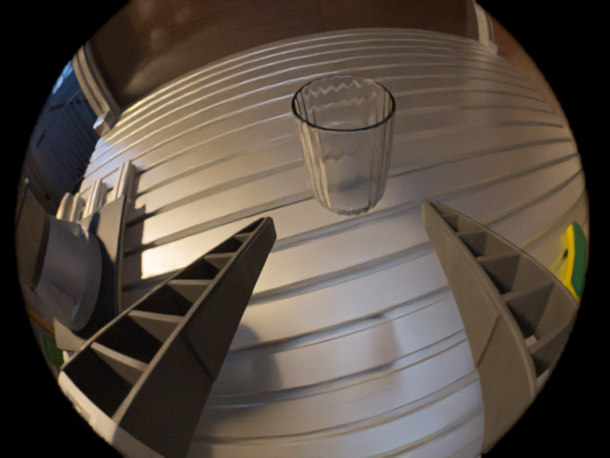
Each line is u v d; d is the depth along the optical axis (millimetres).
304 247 225
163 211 281
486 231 65
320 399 167
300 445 149
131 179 302
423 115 278
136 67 378
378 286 201
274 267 222
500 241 59
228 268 73
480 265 51
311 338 202
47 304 146
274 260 224
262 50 426
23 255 100
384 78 325
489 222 216
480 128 271
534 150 233
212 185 274
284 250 227
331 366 179
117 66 347
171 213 267
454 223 82
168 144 327
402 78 326
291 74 356
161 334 55
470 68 342
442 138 258
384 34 413
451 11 348
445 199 238
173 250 245
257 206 253
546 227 187
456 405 141
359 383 170
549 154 226
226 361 191
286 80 349
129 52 334
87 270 194
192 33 366
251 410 169
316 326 195
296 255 223
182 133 333
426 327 179
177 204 278
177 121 353
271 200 252
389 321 187
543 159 225
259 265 93
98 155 377
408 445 141
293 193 252
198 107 357
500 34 303
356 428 158
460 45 395
